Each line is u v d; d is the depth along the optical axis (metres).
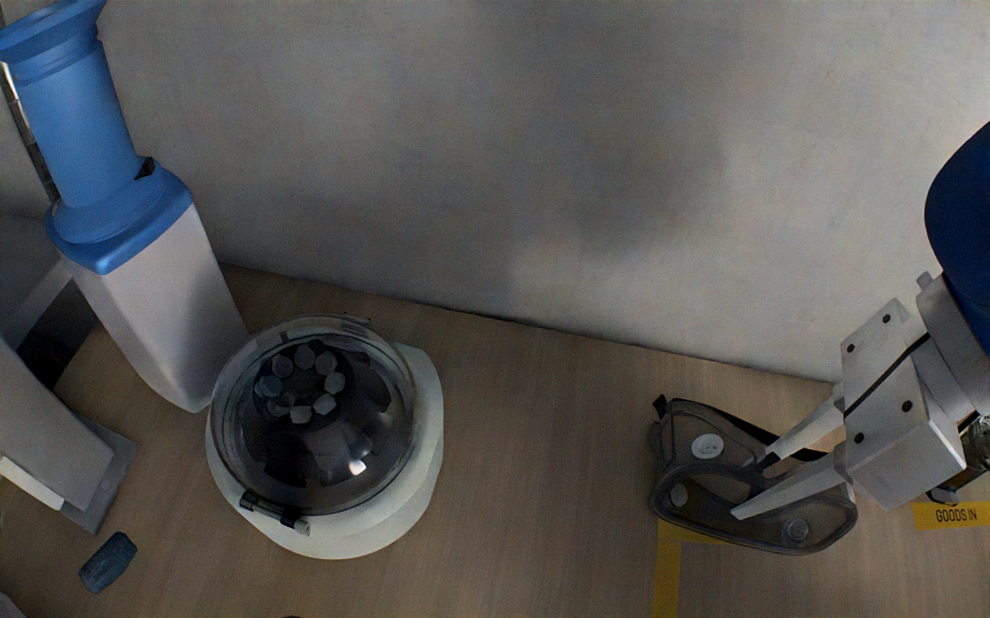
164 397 0.345
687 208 0.328
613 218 0.349
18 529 0.237
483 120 0.312
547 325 0.450
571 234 0.368
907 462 0.159
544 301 0.428
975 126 0.207
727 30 0.231
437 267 0.423
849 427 0.200
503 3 0.250
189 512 0.288
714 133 0.282
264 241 0.441
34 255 0.390
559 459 0.351
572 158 0.320
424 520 0.311
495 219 0.372
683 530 0.315
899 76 0.210
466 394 0.384
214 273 0.314
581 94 0.284
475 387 0.389
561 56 0.268
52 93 0.166
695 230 0.340
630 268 0.381
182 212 0.265
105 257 0.221
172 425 0.332
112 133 0.213
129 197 0.235
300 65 0.299
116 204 0.229
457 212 0.374
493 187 0.351
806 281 0.348
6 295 0.347
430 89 0.301
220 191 0.402
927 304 0.170
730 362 0.439
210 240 0.456
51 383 0.572
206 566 0.264
